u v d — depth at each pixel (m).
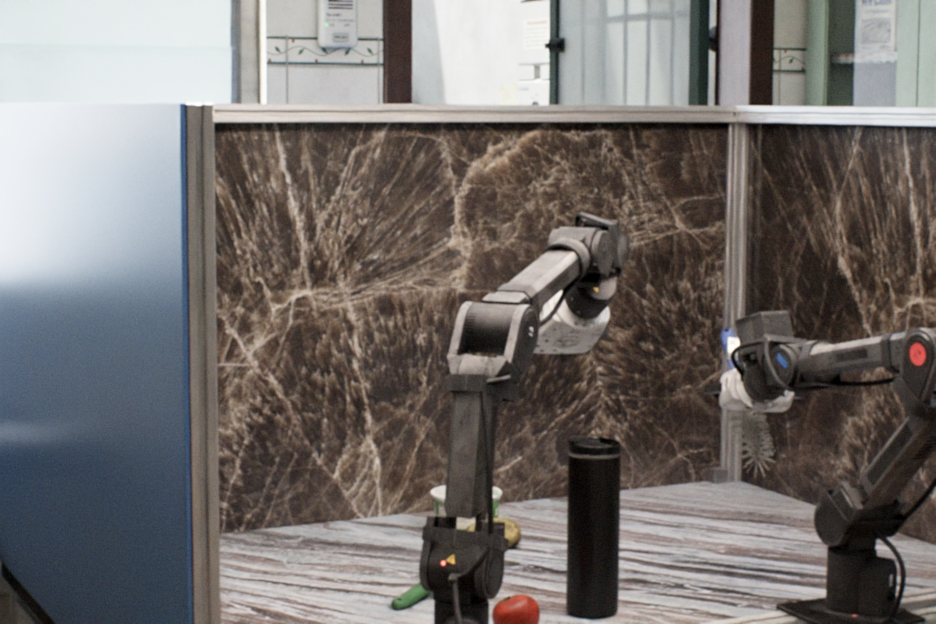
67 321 2.226
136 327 1.935
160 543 1.890
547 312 2.404
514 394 2.048
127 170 1.938
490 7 6.496
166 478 1.857
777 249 3.172
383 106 2.905
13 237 2.499
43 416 2.378
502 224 3.060
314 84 3.626
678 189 3.213
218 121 2.782
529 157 3.069
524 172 3.068
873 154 2.919
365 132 2.928
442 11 6.882
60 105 2.207
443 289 3.022
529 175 3.073
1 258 2.583
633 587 2.576
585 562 2.404
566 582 2.440
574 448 2.399
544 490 3.154
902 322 2.874
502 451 3.107
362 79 3.670
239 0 3.597
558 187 3.101
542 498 3.154
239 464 2.890
